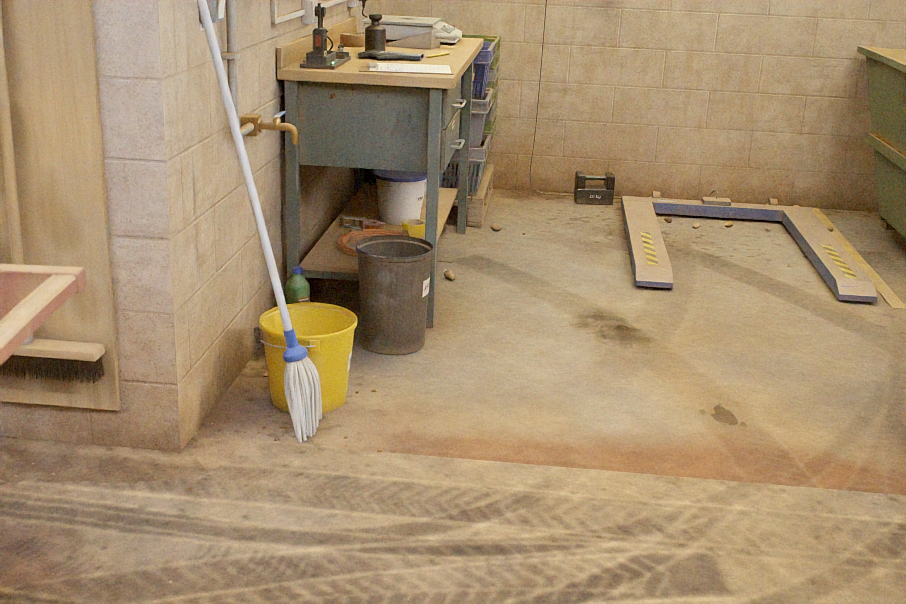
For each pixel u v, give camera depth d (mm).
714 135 5729
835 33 5499
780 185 5781
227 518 2591
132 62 2557
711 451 3027
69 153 2629
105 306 2756
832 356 3753
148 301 2758
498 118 5816
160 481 2746
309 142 3718
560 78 5713
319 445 2968
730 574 2449
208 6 2778
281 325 3268
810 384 3510
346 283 4296
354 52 4110
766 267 4730
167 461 2839
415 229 4198
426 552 2485
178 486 2726
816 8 5468
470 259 4670
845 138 5666
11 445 2890
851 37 5497
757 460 2986
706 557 2512
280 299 2903
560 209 5561
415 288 3540
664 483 2841
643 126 5752
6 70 2553
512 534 2573
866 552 2560
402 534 2554
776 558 2519
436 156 3648
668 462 2954
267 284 3678
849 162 5704
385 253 3716
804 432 3167
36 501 2630
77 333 2789
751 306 4225
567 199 5772
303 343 3043
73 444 2910
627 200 5488
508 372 3505
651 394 3384
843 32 5493
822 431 3179
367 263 3515
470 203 5132
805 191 5778
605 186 5684
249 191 2810
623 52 5636
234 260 3267
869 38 5490
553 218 5383
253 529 2549
